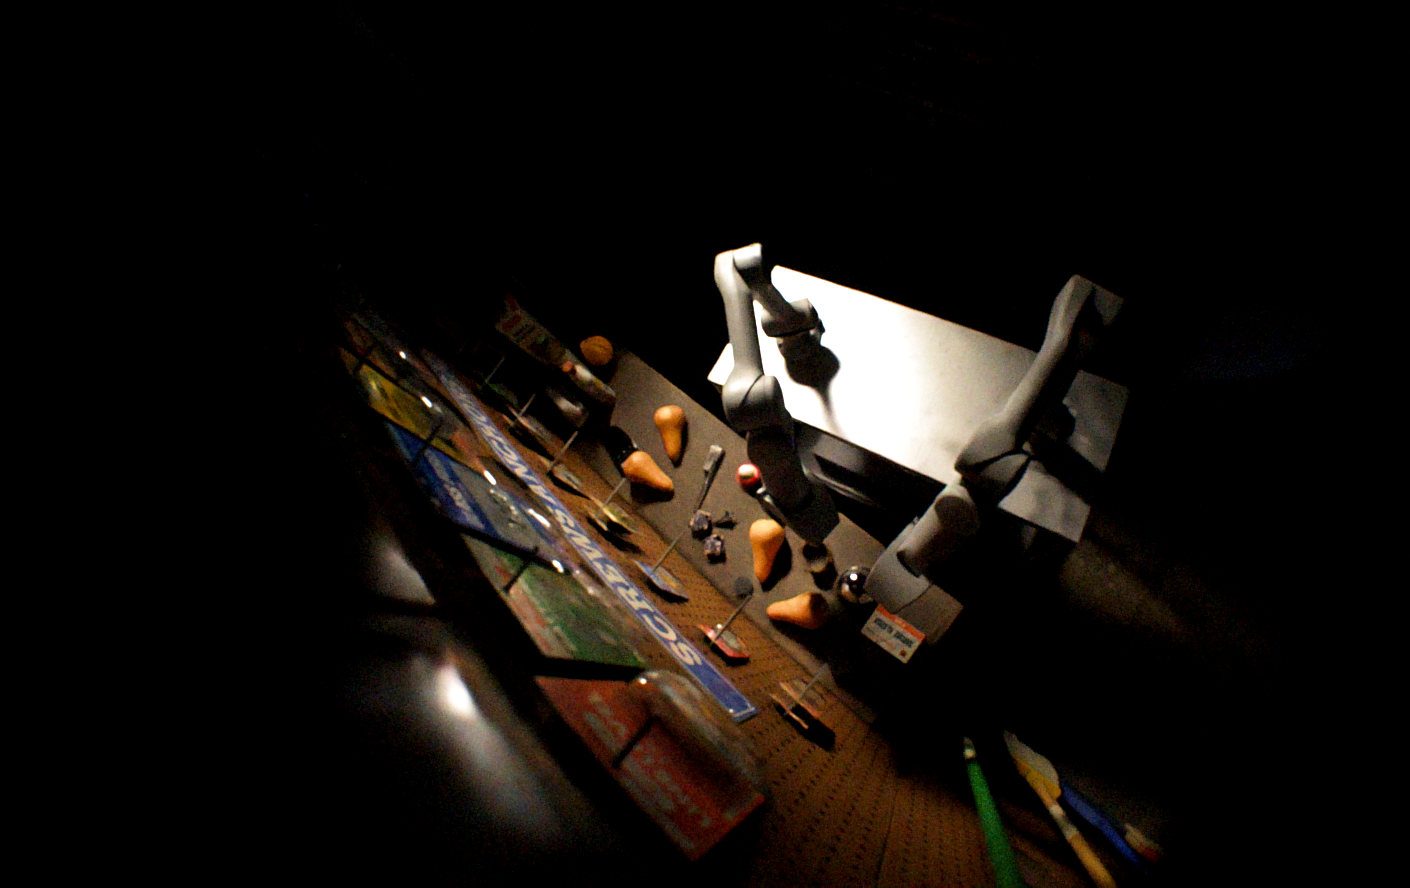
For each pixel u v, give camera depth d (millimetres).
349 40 3539
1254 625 1352
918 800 653
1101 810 1178
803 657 967
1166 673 1408
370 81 2129
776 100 2958
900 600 739
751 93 3054
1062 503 931
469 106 3574
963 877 474
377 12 2662
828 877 339
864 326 1195
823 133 2733
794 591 1020
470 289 1365
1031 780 1050
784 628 998
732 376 690
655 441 1240
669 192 2896
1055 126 1762
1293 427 1520
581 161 3290
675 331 2498
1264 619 1345
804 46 2553
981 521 608
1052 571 1655
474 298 1343
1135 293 1589
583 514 834
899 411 1097
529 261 3041
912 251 2287
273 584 217
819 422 1140
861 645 945
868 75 1718
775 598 1025
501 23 3180
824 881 330
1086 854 611
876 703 897
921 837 526
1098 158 1610
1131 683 1436
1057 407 834
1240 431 1594
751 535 1028
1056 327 558
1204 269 1102
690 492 1165
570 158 3347
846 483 1765
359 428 457
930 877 433
